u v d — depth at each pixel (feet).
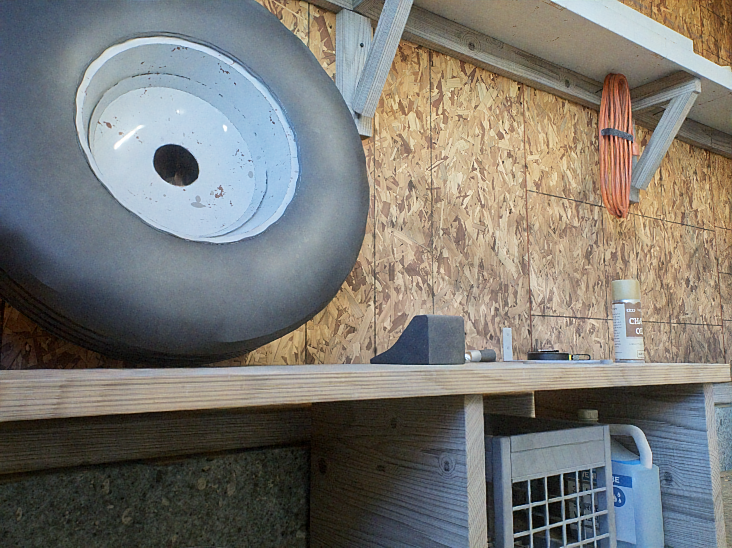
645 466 4.479
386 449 3.591
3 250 2.904
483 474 3.127
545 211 6.781
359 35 5.341
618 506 4.451
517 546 4.496
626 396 4.931
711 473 4.393
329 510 4.020
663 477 4.653
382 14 4.949
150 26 3.658
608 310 7.261
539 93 6.939
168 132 3.979
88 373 2.501
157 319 3.162
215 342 3.344
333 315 5.036
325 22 5.308
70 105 3.243
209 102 4.135
